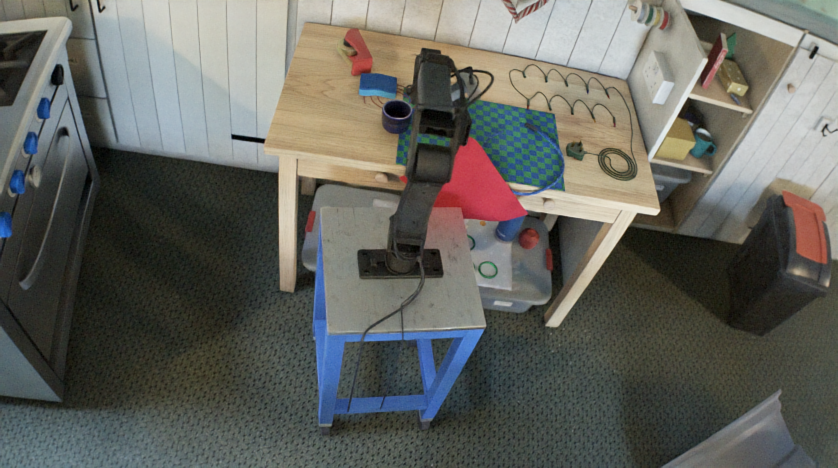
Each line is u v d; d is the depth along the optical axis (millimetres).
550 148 1669
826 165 2138
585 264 1898
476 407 1955
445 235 1495
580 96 1843
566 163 1644
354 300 1345
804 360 2236
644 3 1644
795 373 2188
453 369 1526
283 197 1732
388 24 1872
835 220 2396
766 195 2310
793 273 1940
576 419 1969
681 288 2390
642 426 1976
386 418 1887
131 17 1861
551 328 2188
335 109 1636
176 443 1711
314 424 1837
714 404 2060
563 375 2072
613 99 1865
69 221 1804
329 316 1311
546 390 2027
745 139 2088
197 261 2135
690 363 2165
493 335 2137
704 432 1981
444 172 1090
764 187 2275
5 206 1291
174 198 2290
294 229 1844
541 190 1562
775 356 2232
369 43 1841
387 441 1838
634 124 1805
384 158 1551
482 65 1857
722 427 2000
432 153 1087
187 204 2283
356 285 1370
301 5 1832
